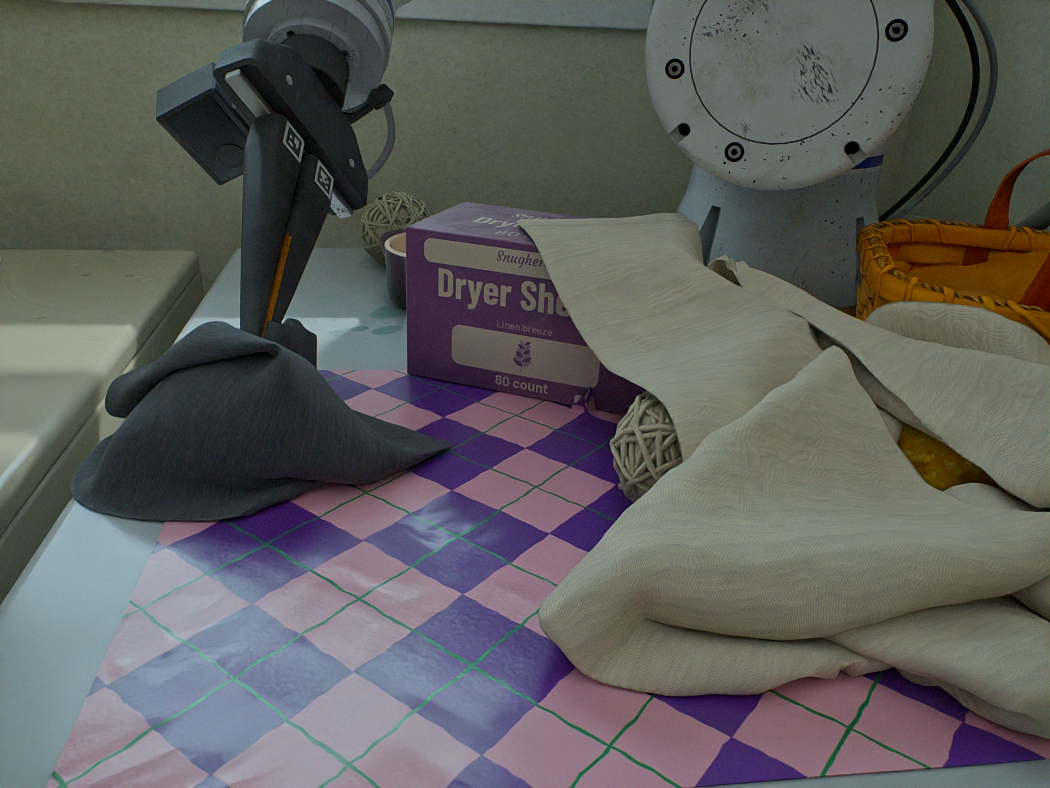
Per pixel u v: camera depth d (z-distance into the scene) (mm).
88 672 318
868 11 465
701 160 523
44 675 315
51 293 721
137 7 836
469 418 527
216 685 313
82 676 316
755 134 507
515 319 539
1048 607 345
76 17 833
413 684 318
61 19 832
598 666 323
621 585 319
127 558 382
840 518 355
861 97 482
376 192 937
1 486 443
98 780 273
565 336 532
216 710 302
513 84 911
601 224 552
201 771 278
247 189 498
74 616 346
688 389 400
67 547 388
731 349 435
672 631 336
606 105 932
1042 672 302
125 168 893
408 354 576
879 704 320
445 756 289
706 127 514
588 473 470
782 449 382
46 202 897
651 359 445
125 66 855
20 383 556
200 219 924
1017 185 813
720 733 304
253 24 569
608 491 453
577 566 337
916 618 335
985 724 313
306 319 678
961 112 893
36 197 893
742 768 290
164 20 844
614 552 328
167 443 417
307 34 566
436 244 539
